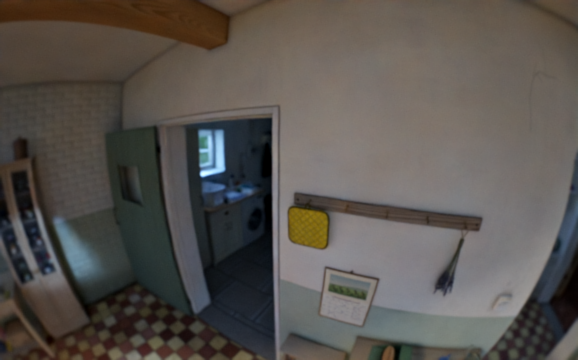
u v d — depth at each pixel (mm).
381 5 571
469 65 470
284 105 858
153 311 1692
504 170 466
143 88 1484
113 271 1801
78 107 1347
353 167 765
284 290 1053
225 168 3573
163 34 721
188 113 1183
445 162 590
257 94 913
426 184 637
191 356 1261
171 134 1501
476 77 467
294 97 829
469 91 495
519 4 236
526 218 417
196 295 1826
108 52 975
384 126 680
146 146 1409
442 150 589
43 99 948
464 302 577
